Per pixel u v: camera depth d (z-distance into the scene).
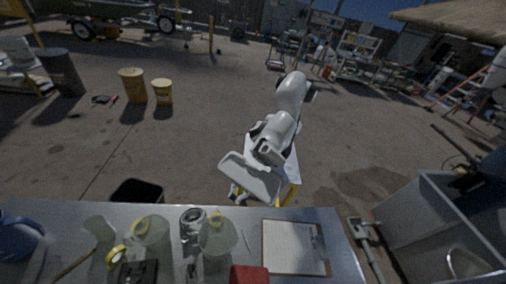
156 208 0.761
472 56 10.588
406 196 1.499
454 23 6.399
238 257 0.678
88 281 0.535
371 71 5.431
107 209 0.715
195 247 0.677
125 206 0.740
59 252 0.573
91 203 0.719
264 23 8.781
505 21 5.348
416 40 8.610
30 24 2.158
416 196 1.416
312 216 0.875
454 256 0.801
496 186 1.240
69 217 0.661
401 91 6.208
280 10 8.427
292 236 0.776
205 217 0.713
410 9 8.702
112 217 0.696
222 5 8.316
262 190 0.437
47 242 0.586
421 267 1.310
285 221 0.826
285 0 8.151
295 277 0.660
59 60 2.214
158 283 0.571
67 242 0.600
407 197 1.490
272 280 0.640
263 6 8.466
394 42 9.871
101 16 4.267
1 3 1.960
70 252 0.581
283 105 0.685
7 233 0.476
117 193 1.295
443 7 7.554
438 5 7.891
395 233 1.558
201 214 0.720
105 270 0.566
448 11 7.145
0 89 2.277
